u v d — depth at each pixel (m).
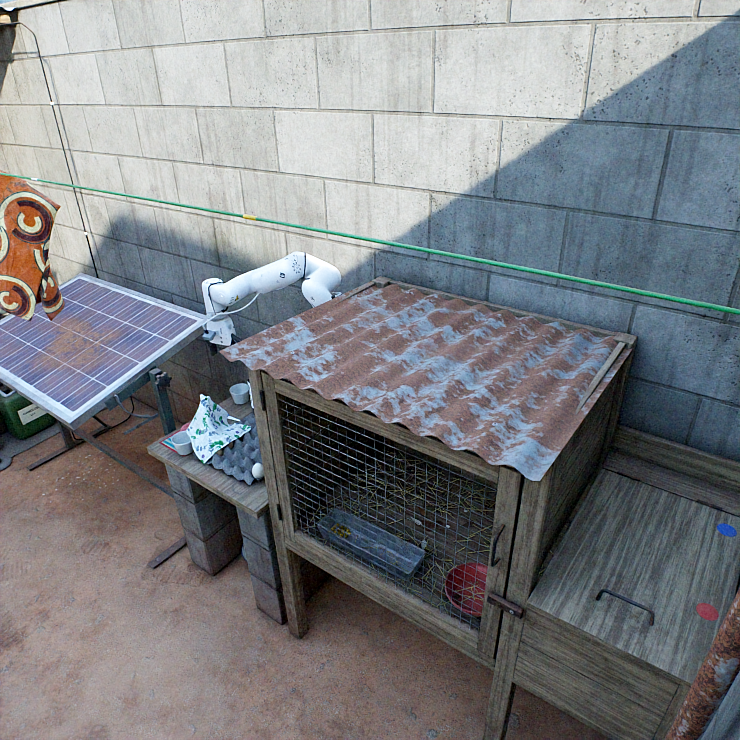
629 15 1.160
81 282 2.711
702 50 1.110
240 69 1.861
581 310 1.506
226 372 2.699
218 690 1.849
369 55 1.561
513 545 1.176
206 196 2.242
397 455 2.111
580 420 1.116
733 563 1.227
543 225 1.471
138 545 2.421
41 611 2.132
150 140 2.307
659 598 1.159
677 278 1.326
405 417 1.110
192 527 2.165
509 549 1.164
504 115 1.410
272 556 1.873
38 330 2.411
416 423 1.106
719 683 0.731
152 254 2.658
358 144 1.709
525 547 1.138
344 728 1.732
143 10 2.015
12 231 1.491
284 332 1.509
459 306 1.656
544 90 1.327
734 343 1.308
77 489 2.749
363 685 1.853
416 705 1.788
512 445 1.044
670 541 1.292
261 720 1.759
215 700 1.819
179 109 2.123
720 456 1.423
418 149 1.595
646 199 1.294
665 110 1.196
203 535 2.146
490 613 1.289
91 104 2.453
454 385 1.228
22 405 3.038
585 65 1.252
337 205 1.859
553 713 1.747
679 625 1.101
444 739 1.692
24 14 2.479
